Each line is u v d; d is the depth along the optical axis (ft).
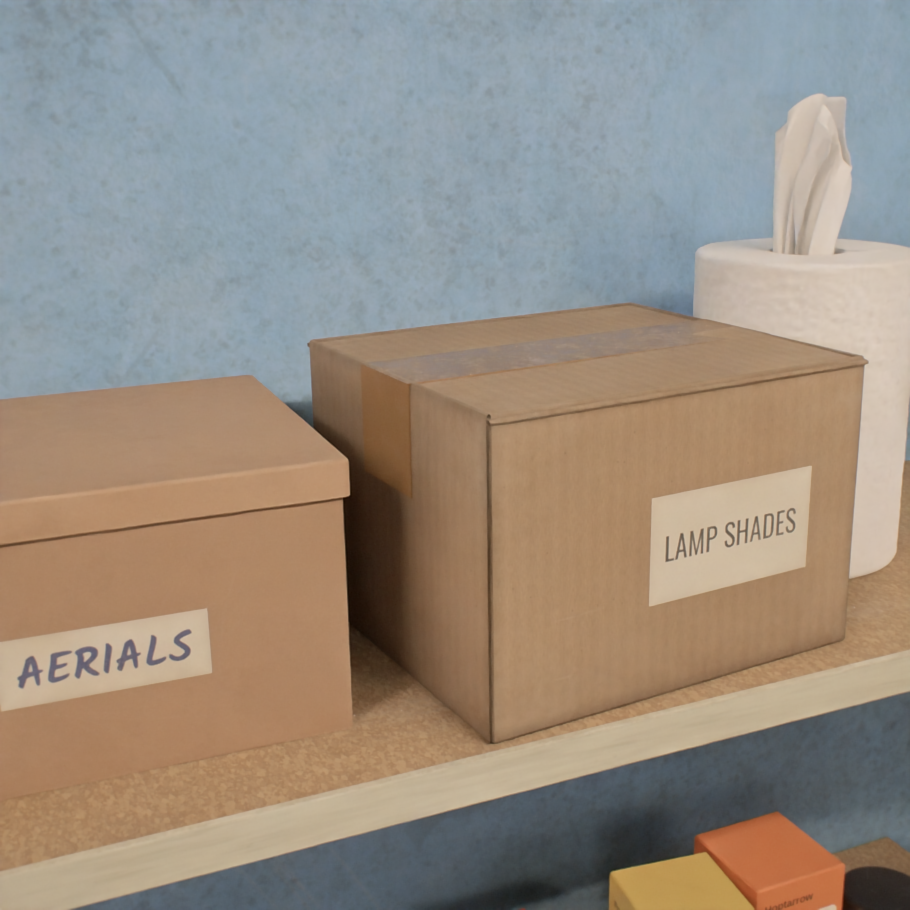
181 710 1.662
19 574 1.537
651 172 2.502
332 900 2.621
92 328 2.135
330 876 2.604
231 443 1.733
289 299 2.264
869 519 2.231
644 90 2.451
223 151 2.152
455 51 2.276
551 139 2.396
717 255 2.221
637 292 2.558
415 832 2.664
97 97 2.048
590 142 2.431
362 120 2.237
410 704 1.834
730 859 2.533
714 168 2.560
